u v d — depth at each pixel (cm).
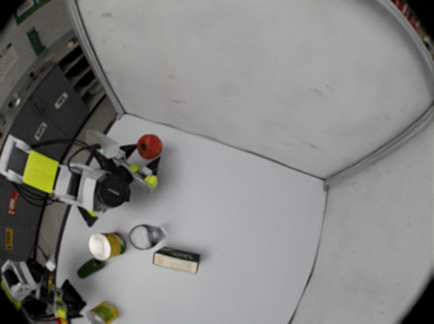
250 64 24.7
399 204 15.3
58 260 29.0
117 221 40.3
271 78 26.1
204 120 46.3
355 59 14.2
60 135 111.9
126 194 25.5
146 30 22.5
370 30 8.2
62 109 104.1
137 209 42.6
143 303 30.0
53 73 74.0
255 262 38.5
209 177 48.5
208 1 15.7
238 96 32.9
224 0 14.9
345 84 19.2
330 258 32.2
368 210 25.5
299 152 42.7
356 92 18.8
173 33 22.4
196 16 18.7
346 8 8.1
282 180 49.6
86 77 138.8
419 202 9.1
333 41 14.3
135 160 48.9
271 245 40.8
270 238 41.7
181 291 33.5
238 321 29.4
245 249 40.2
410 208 11.5
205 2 15.9
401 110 13.8
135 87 40.1
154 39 24.3
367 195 27.9
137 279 33.5
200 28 20.9
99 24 20.1
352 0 6.1
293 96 27.9
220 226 42.7
